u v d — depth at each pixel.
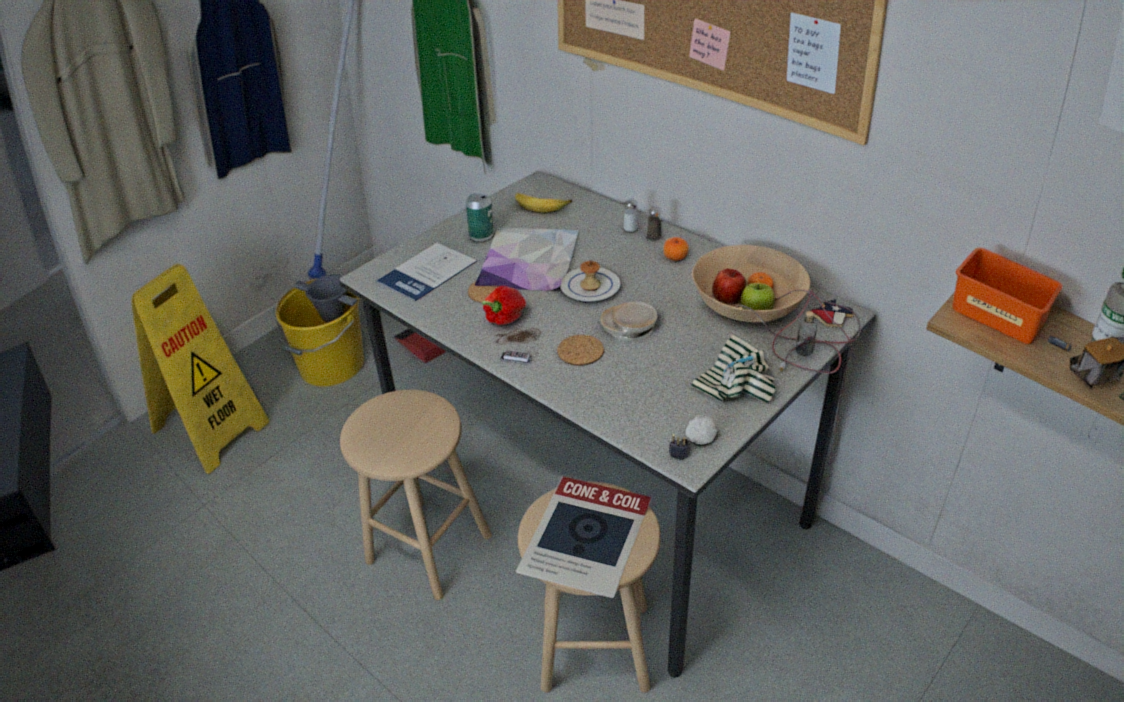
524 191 2.443
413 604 2.282
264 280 3.028
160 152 2.360
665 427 1.750
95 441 2.658
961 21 1.562
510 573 2.380
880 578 2.410
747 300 1.979
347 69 2.905
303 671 2.094
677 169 2.234
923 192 1.832
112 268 2.452
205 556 2.340
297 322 2.946
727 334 1.980
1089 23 1.399
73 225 2.261
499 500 2.576
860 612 2.323
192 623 2.163
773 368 1.898
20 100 1.917
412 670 2.129
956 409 2.079
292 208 2.995
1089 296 1.700
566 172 2.495
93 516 2.409
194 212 2.644
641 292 2.088
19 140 4.732
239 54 2.471
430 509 2.536
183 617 2.174
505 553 2.431
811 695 2.129
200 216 2.672
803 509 2.495
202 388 2.522
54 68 1.890
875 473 2.360
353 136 3.080
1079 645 2.176
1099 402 1.533
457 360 3.044
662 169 2.266
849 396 2.277
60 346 3.045
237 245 2.858
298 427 2.763
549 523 1.918
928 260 1.915
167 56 2.286
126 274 2.509
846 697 2.125
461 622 2.250
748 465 2.654
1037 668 2.181
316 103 2.869
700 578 2.396
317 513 2.497
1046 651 2.221
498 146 2.618
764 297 1.968
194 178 2.585
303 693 2.045
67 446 2.630
